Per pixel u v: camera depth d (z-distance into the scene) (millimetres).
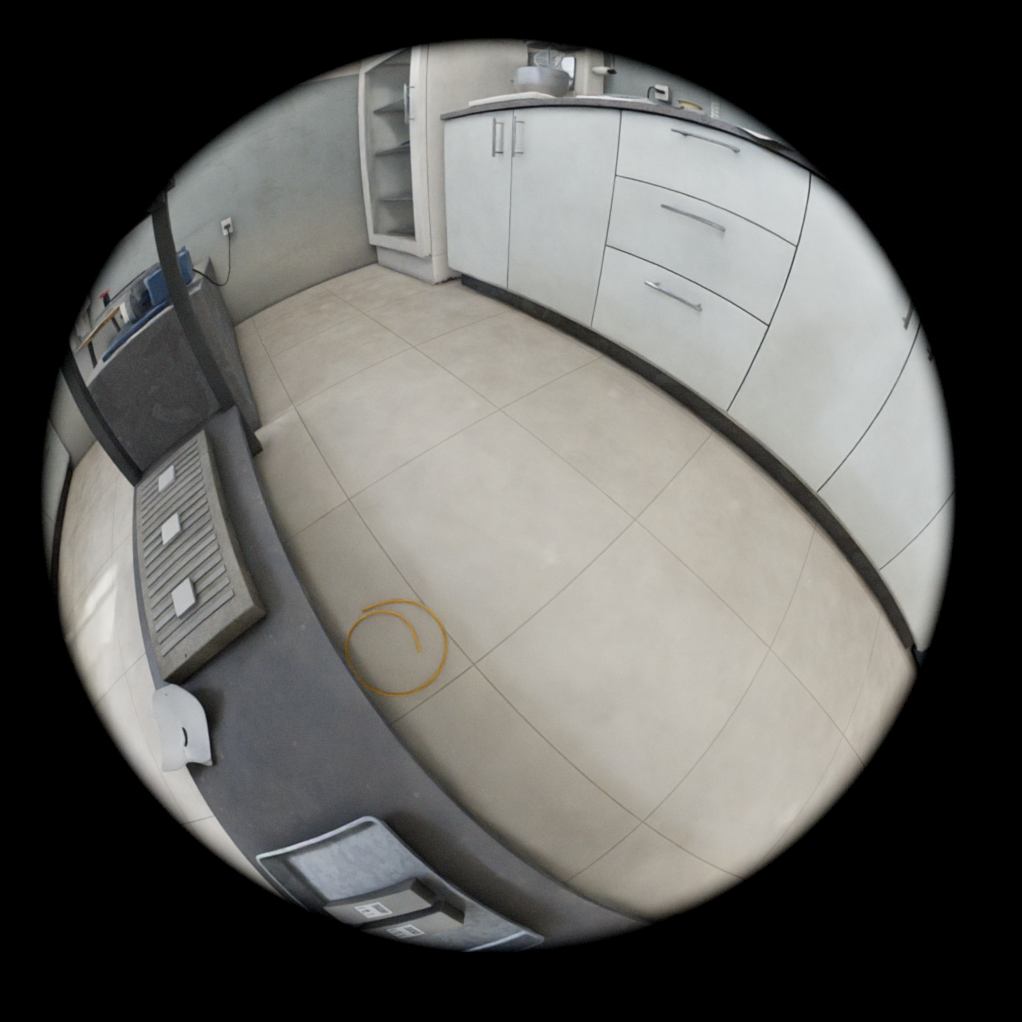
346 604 610
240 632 386
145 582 369
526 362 1060
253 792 249
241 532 488
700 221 502
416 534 704
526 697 525
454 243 1220
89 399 317
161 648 312
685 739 458
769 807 310
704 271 613
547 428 886
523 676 547
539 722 499
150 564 391
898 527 416
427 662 557
